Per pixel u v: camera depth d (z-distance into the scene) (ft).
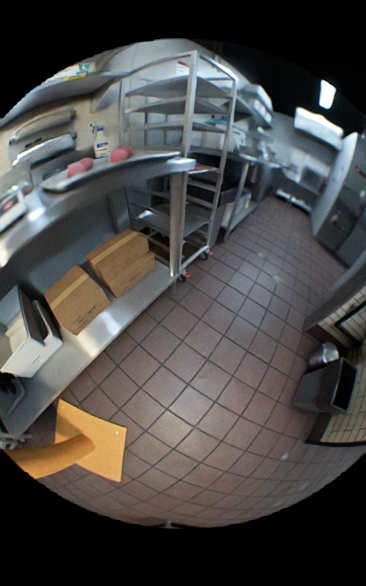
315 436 1.255
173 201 1.855
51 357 1.882
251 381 2.588
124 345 2.919
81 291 2.205
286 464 1.052
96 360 2.634
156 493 0.781
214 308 3.612
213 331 3.260
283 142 6.892
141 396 2.329
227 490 0.829
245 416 2.123
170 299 3.683
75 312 1.998
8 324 1.562
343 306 2.100
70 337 2.191
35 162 1.076
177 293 3.800
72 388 2.144
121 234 2.834
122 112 1.341
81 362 1.969
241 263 4.632
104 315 2.541
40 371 1.653
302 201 9.403
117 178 0.928
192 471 1.319
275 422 1.944
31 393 1.307
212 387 2.530
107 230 3.498
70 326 2.001
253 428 1.929
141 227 4.478
